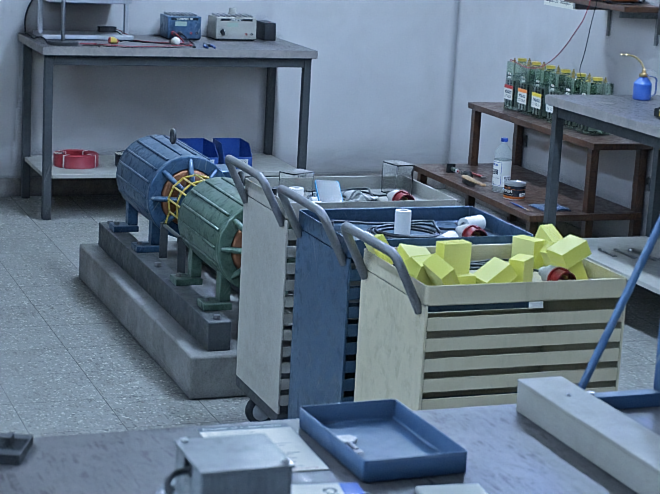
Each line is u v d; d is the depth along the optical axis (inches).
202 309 221.47
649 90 277.81
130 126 345.59
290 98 356.80
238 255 219.27
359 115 363.38
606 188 308.85
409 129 368.39
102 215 325.94
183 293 229.63
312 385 180.62
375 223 184.91
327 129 361.42
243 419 208.58
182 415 208.85
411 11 362.32
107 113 343.25
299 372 184.43
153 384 220.78
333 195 191.59
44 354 231.64
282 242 188.59
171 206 250.99
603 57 308.60
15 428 200.79
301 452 98.72
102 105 342.50
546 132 304.59
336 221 182.36
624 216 294.08
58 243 299.84
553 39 326.27
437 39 365.99
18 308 254.76
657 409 111.06
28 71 332.78
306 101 332.51
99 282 261.22
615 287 158.82
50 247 296.38
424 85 367.32
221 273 221.12
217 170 252.57
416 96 367.22
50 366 226.26
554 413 104.16
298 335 184.40
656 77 291.86
